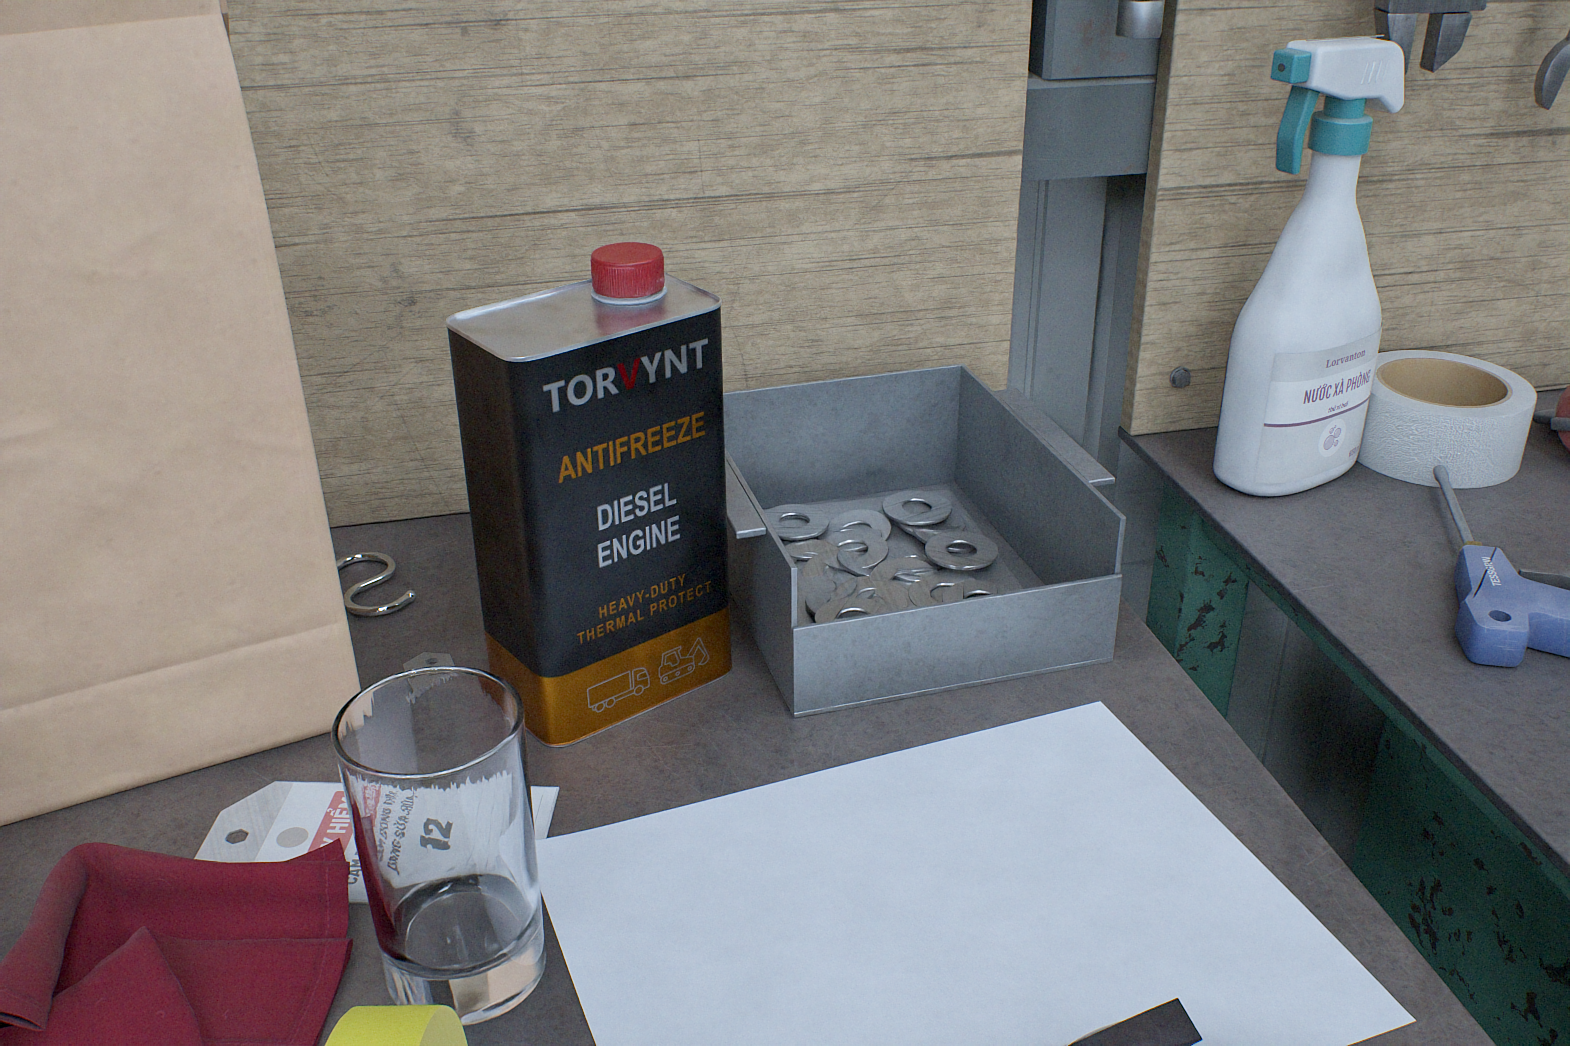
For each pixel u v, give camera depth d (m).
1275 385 0.848
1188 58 0.852
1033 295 1.040
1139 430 0.964
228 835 0.622
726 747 0.675
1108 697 0.706
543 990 0.544
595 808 0.637
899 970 0.551
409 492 0.863
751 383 0.881
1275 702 1.274
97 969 0.531
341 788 0.648
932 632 0.693
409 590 0.788
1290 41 0.861
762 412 0.844
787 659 0.689
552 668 0.655
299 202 0.772
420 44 0.750
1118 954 0.557
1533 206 0.953
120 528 0.605
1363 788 1.351
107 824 0.629
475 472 0.643
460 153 0.780
